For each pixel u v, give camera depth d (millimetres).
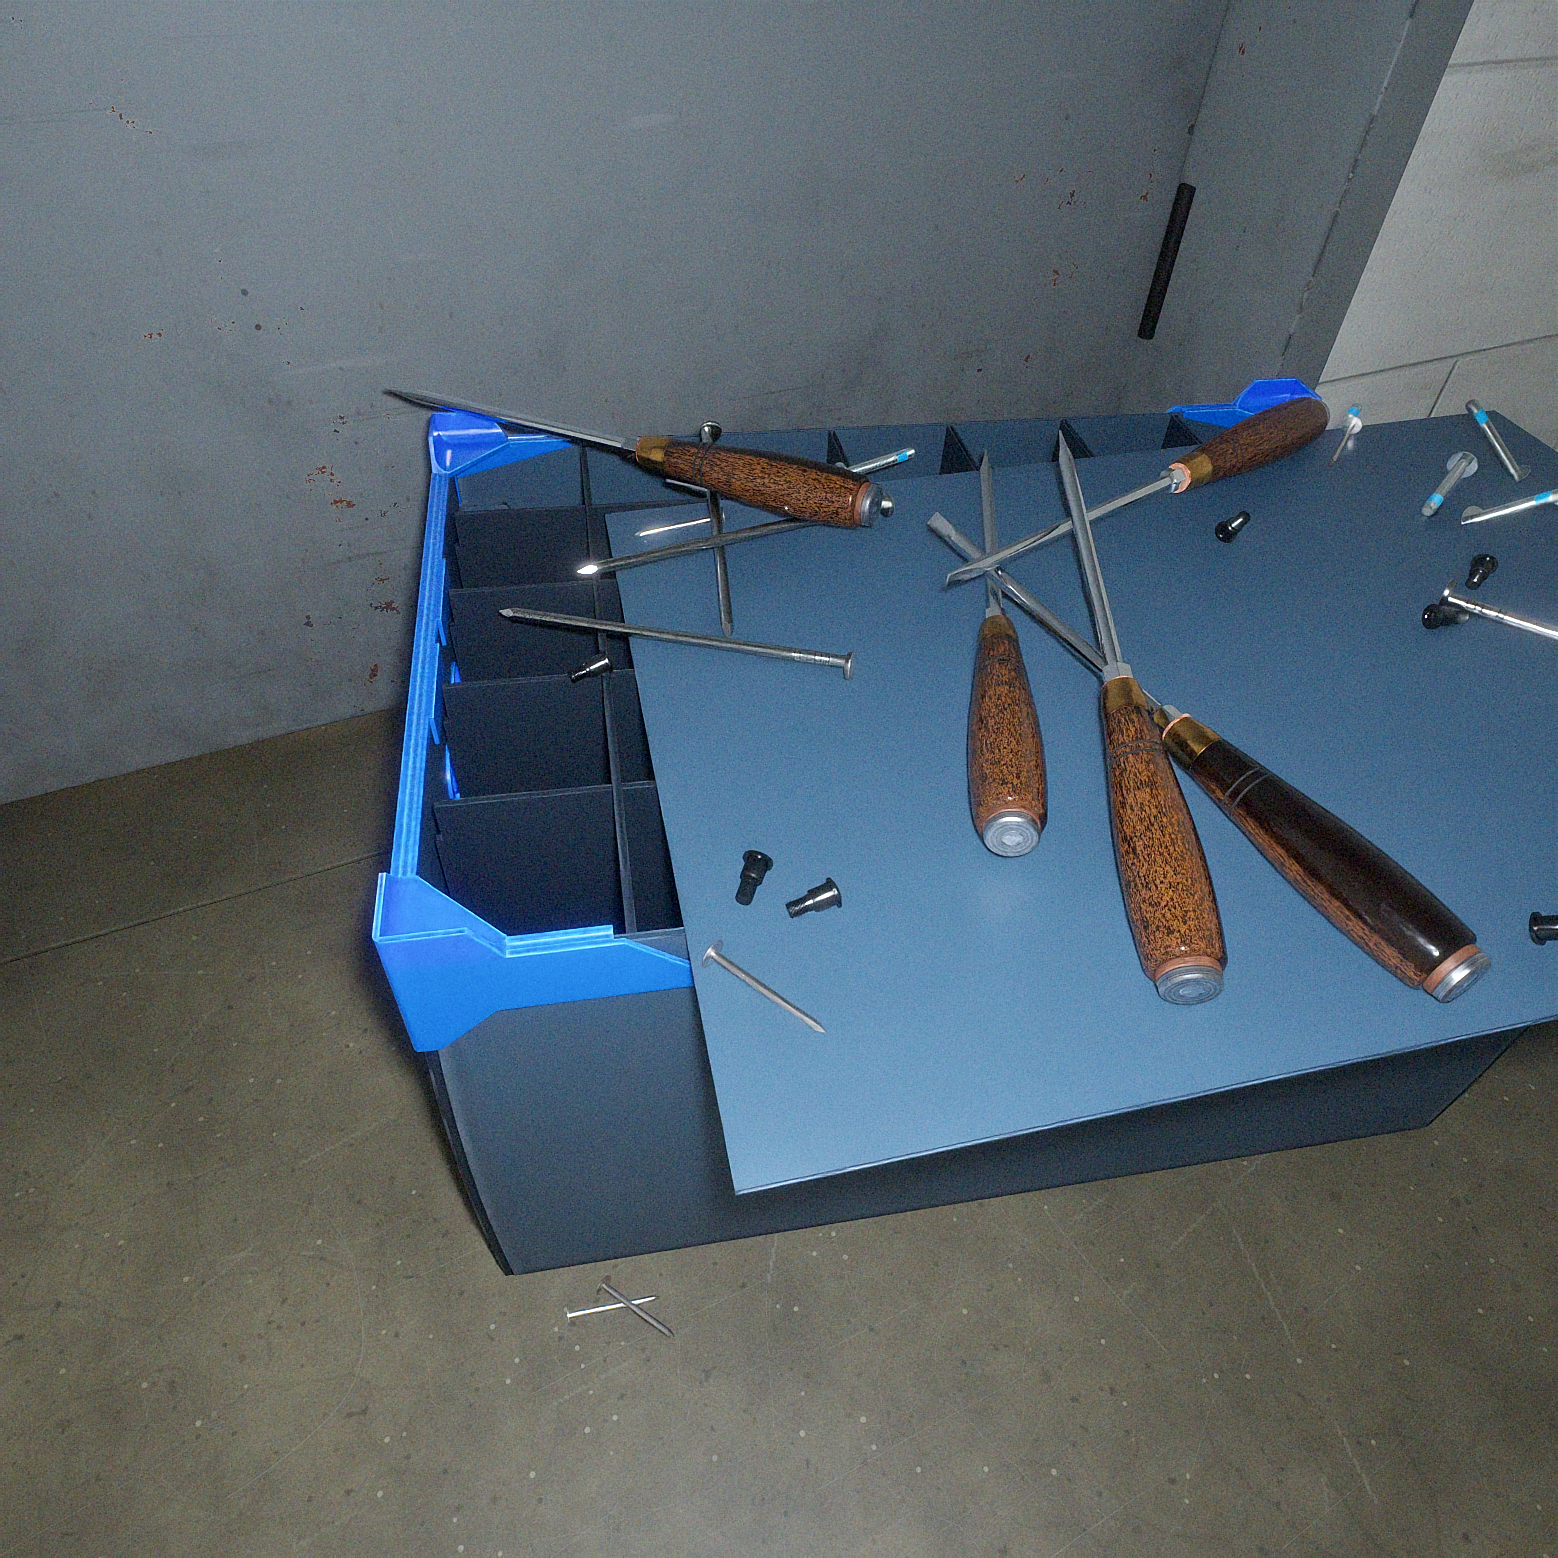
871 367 771
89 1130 561
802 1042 318
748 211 658
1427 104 657
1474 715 420
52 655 652
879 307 742
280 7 501
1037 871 365
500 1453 464
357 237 576
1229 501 534
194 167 526
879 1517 453
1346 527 517
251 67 510
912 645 453
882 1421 479
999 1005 327
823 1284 520
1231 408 644
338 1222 532
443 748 460
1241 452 524
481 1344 495
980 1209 550
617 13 560
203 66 502
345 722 794
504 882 422
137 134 508
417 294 608
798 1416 479
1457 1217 557
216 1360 486
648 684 436
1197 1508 460
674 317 682
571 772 479
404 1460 461
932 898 357
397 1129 568
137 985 625
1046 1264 531
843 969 337
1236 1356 504
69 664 660
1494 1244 548
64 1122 563
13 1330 491
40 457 579
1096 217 770
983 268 757
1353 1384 498
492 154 578
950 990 331
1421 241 751
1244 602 474
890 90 648
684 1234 516
